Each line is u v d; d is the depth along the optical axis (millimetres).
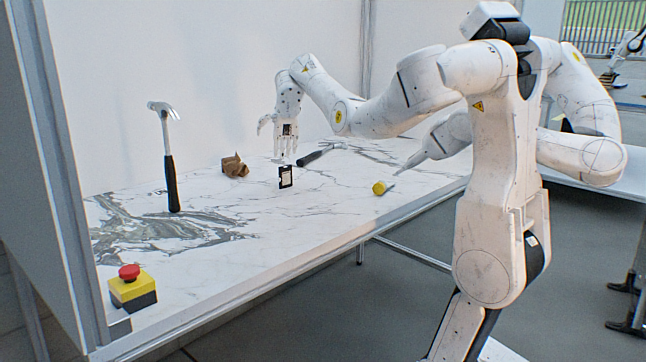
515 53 886
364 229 1272
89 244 732
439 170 1698
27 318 1363
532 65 963
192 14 1542
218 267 1043
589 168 932
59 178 676
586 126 969
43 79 638
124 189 1509
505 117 894
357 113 958
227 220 1282
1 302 1380
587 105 975
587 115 971
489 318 1074
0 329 1395
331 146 1949
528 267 977
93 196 1451
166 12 1478
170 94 1556
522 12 1649
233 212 1334
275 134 1391
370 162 1789
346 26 2081
